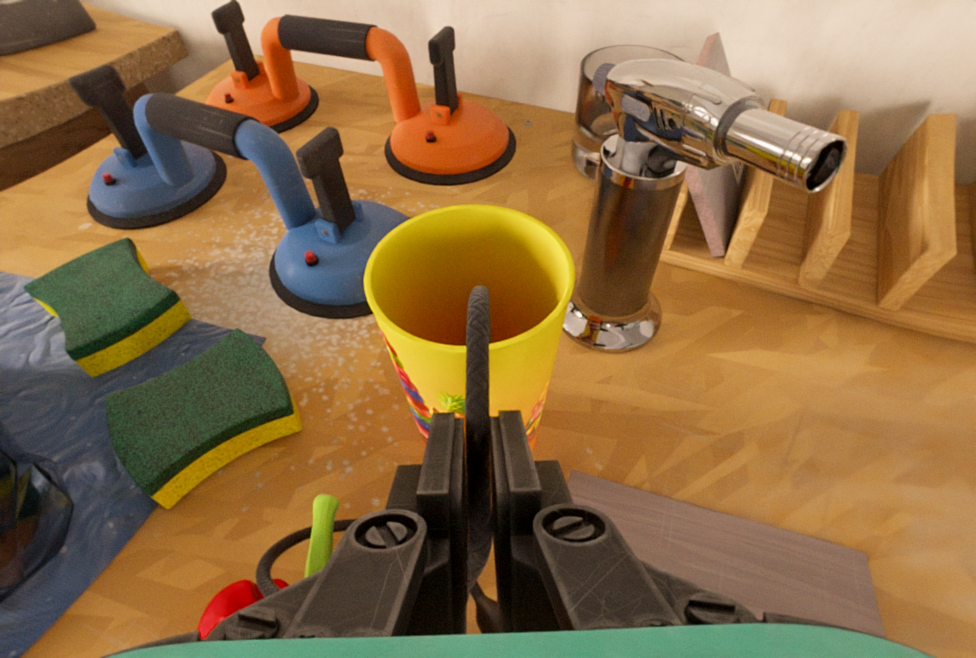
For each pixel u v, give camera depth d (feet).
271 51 1.552
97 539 0.894
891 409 0.999
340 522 0.858
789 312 1.157
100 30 2.066
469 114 1.525
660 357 1.095
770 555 0.817
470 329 0.420
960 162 1.381
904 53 1.272
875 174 1.457
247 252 1.342
